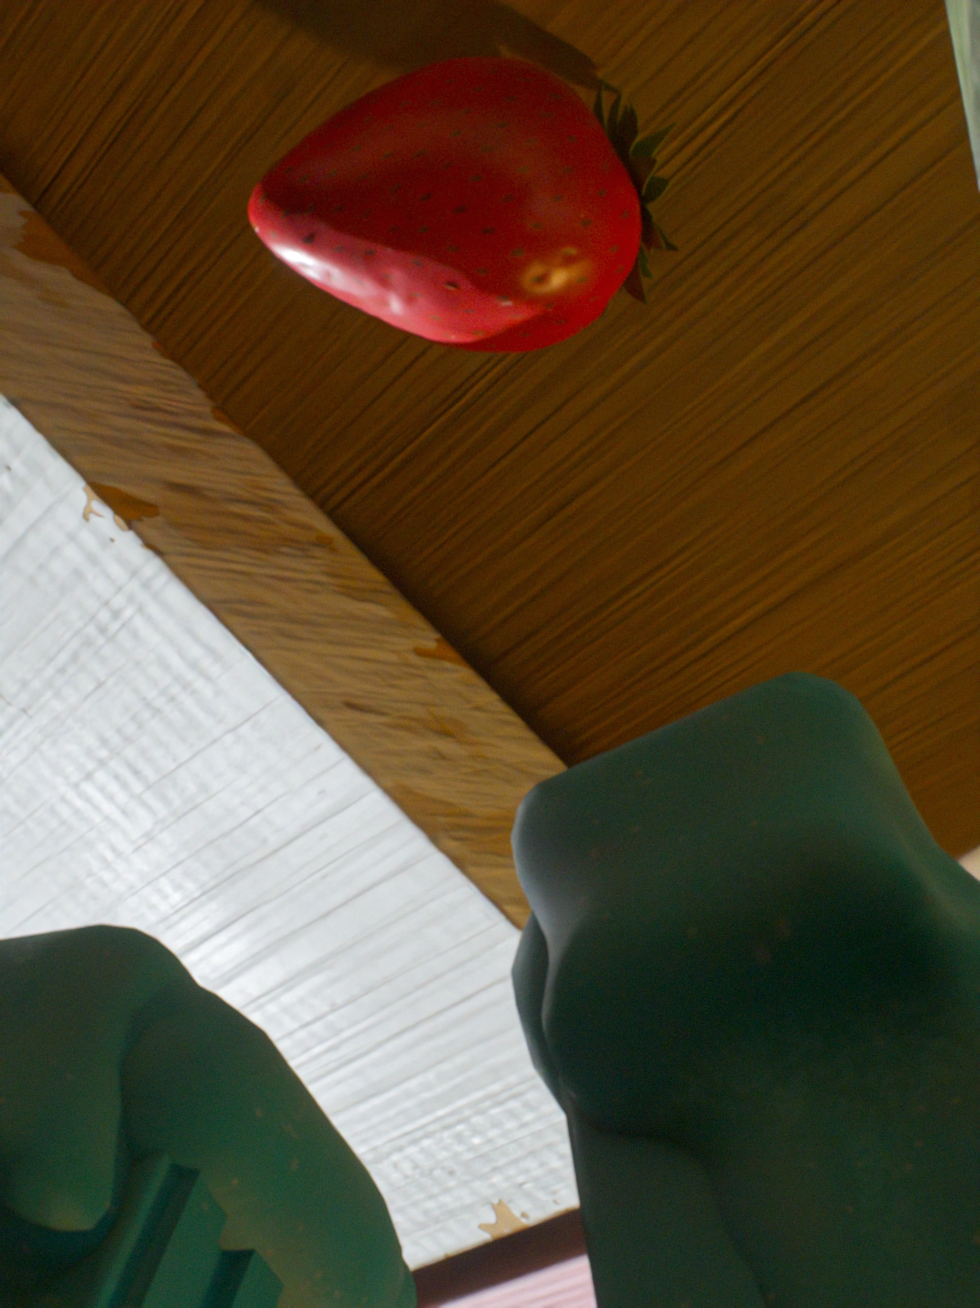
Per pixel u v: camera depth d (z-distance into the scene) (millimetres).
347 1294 102
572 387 199
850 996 81
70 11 203
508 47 182
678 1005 81
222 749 194
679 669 212
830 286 180
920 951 81
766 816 83
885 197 172
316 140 168
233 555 187
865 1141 79
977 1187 76
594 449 202
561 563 212
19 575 194
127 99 206
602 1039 82
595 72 179
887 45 165
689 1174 81
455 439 210
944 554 189
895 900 80
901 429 184
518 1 179
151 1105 96
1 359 182
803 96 171
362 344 209
